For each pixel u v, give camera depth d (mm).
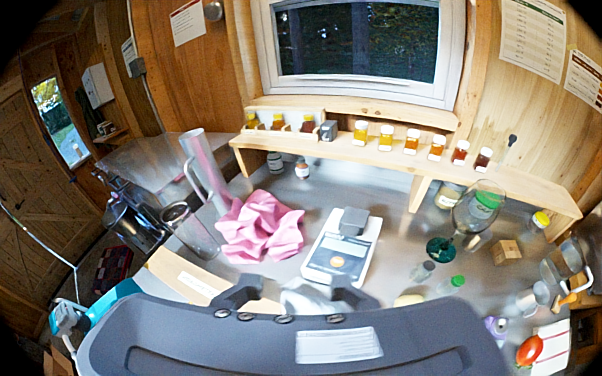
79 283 957
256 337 65
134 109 960
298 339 66
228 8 309
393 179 573
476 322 62
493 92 320
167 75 658
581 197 246
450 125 385
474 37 204
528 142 348
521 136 351
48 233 803
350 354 57
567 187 326
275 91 571
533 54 170
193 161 344
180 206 314
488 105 353
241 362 50
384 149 408
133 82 759
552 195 264
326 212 486
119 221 872
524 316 182
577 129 204
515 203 420
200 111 774
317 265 317
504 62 242
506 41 194
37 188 665
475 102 315
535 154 354
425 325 69
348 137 483
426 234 409
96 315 369
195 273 311
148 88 650
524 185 301
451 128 389
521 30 141
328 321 77
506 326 175
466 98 320
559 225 274
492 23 178
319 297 305
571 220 228
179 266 321
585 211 249
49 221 822
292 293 284
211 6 314
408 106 429
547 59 150
